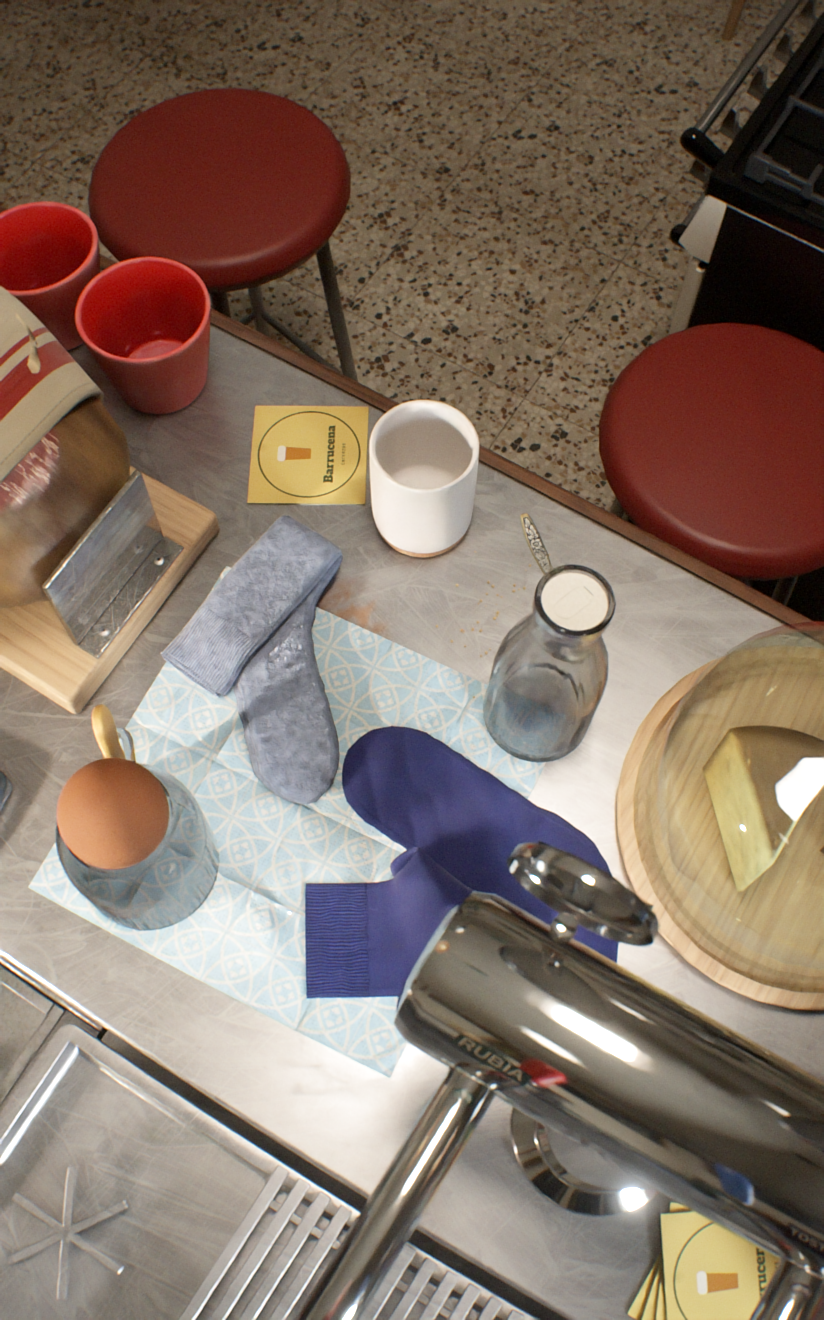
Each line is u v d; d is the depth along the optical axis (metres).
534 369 2.372
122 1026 0.844
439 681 0.951
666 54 2.748
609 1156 0.554
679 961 0.869
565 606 0.773
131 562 0.935
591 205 2.547
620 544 1.003
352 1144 0.815
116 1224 0.815
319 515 1.008
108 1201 0.821
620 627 0.973
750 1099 0.537
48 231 1.042
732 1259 0.779
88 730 0.931
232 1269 0.805
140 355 1.062
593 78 2.708
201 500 1.012
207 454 1.030
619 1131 0.542
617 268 2.478
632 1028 0.550
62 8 2.792
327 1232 0.792
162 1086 0.832
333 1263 0.537
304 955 0.865
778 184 1.410
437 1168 0.552
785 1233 0.527
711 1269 0.777
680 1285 0.773
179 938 0.868
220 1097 0.826
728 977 0.848
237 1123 0.996
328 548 0.961
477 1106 0.564
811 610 2.017
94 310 0.995
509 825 0.904
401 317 2.416
